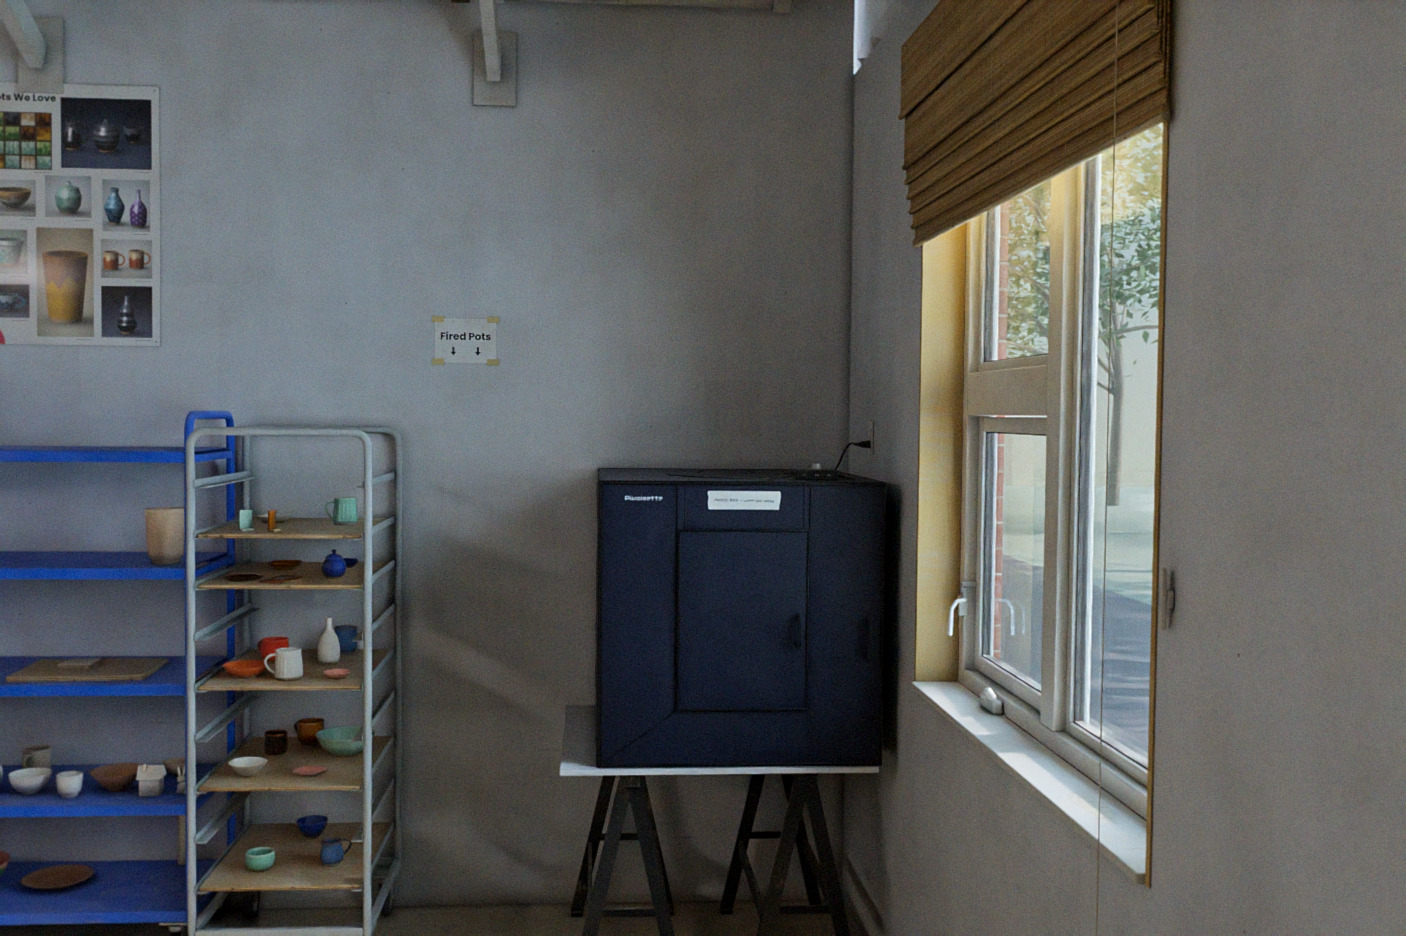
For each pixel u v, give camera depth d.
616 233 4.700
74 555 4.431
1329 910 1.650
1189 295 2.051
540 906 4.744
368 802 4.037
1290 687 1.746
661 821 4.793
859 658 3.920
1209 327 1.984
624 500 3.852
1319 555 1.679
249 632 4.625
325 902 4.714
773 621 3.885
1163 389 2.142
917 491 3.763
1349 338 1.616
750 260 4.739
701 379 4.742
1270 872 1.794
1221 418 1.944
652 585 3.866
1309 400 1.705
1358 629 1.592
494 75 4.570
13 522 4.585
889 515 4.116
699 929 4.548
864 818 4.456
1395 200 1.525
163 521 4.182
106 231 4.565
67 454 4.073
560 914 4.671
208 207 4.593
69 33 4.536
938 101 3.362
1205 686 1.988
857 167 4.662
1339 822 1.629
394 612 4.693
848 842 4.729
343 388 4.650
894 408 4.059
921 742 3.695
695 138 4.708
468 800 4.738
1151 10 2.108
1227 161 1.931
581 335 4.705
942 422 3.727
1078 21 2.389
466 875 4.748
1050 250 3.022
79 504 4.599
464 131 4.647
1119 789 2.604
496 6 4.401
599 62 4.673
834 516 3.898
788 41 4.719
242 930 4.025
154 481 4.615
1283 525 1.767
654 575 3.866
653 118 4.694
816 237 4.753
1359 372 1.594
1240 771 1.879
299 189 4.613
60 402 4.581
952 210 3.350
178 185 4.582
